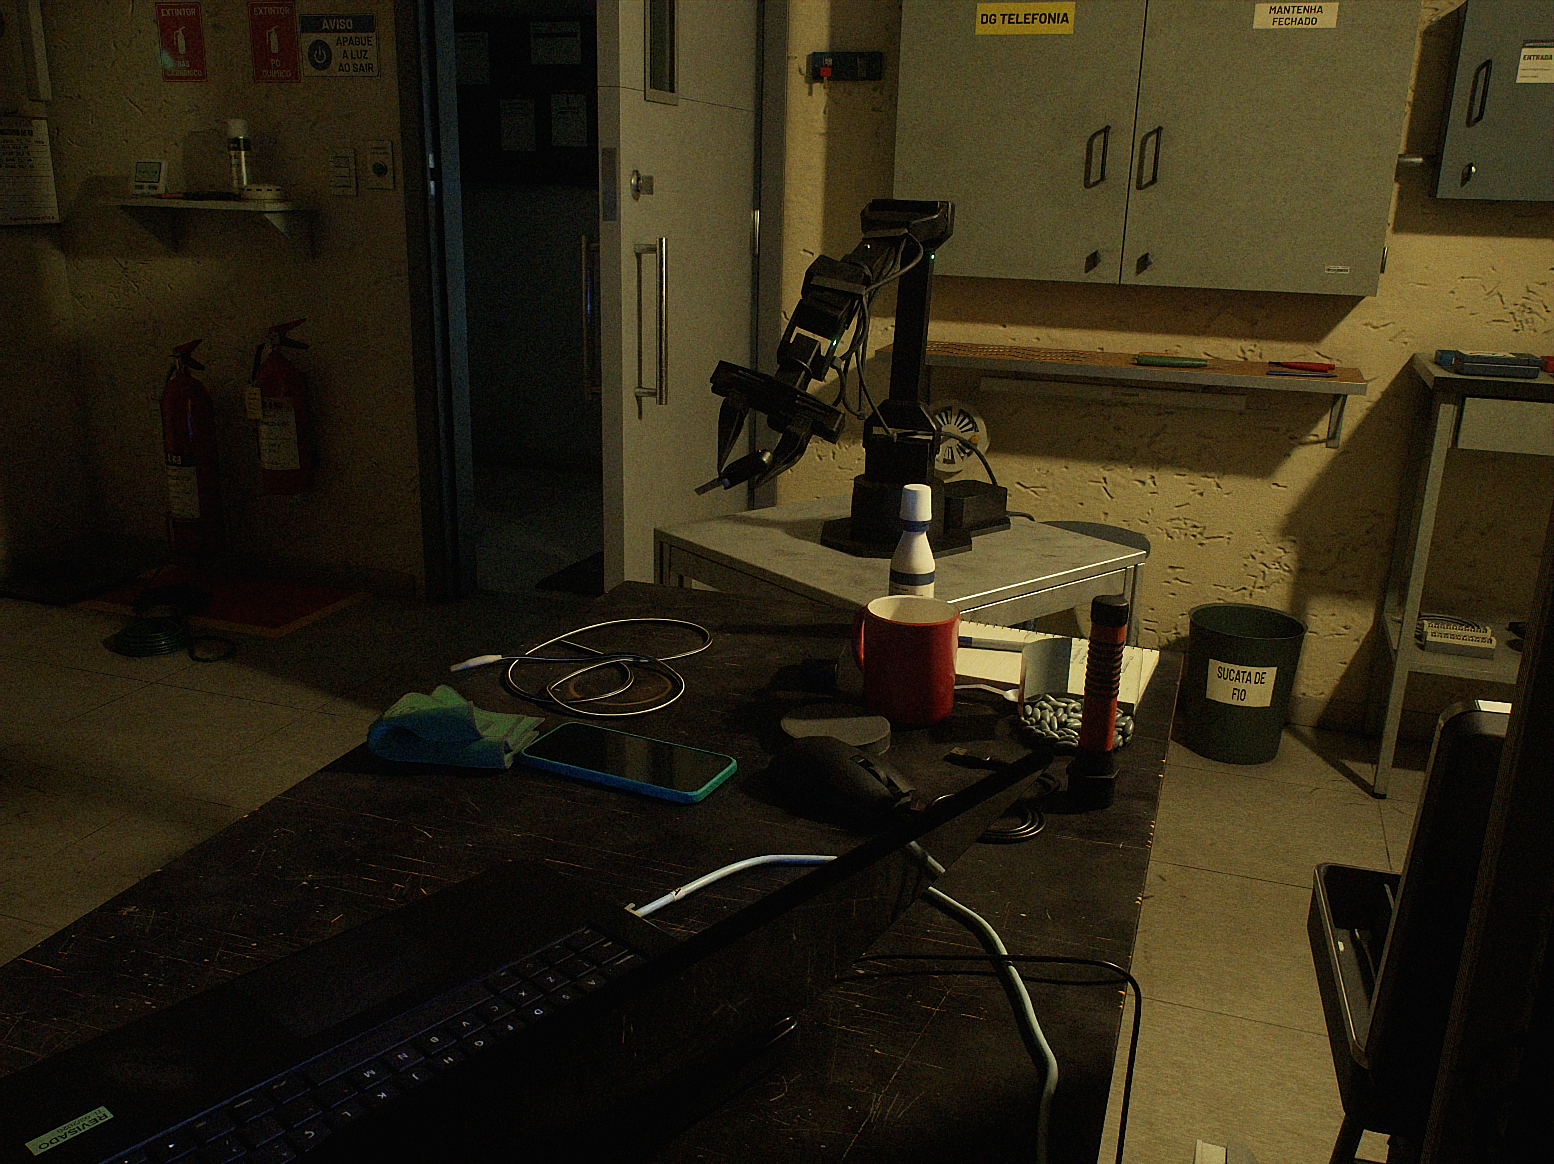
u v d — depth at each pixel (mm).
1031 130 2793
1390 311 2802
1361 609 2982
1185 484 3035
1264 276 2720
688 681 1202
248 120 3588
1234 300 2897
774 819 950
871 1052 701
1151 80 2692
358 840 906
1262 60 2617
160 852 2394
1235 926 2245
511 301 5371
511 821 938
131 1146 591
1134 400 2934
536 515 4767
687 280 2739
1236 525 3023
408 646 3445
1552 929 769
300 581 3943
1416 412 2807
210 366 3850
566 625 1341
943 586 1641
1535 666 762
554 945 753
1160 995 2050
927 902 847
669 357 2673
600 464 5428
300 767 2743
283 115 3549
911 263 1517
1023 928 820
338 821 931
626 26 2280
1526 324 2726
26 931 2141
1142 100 2707
